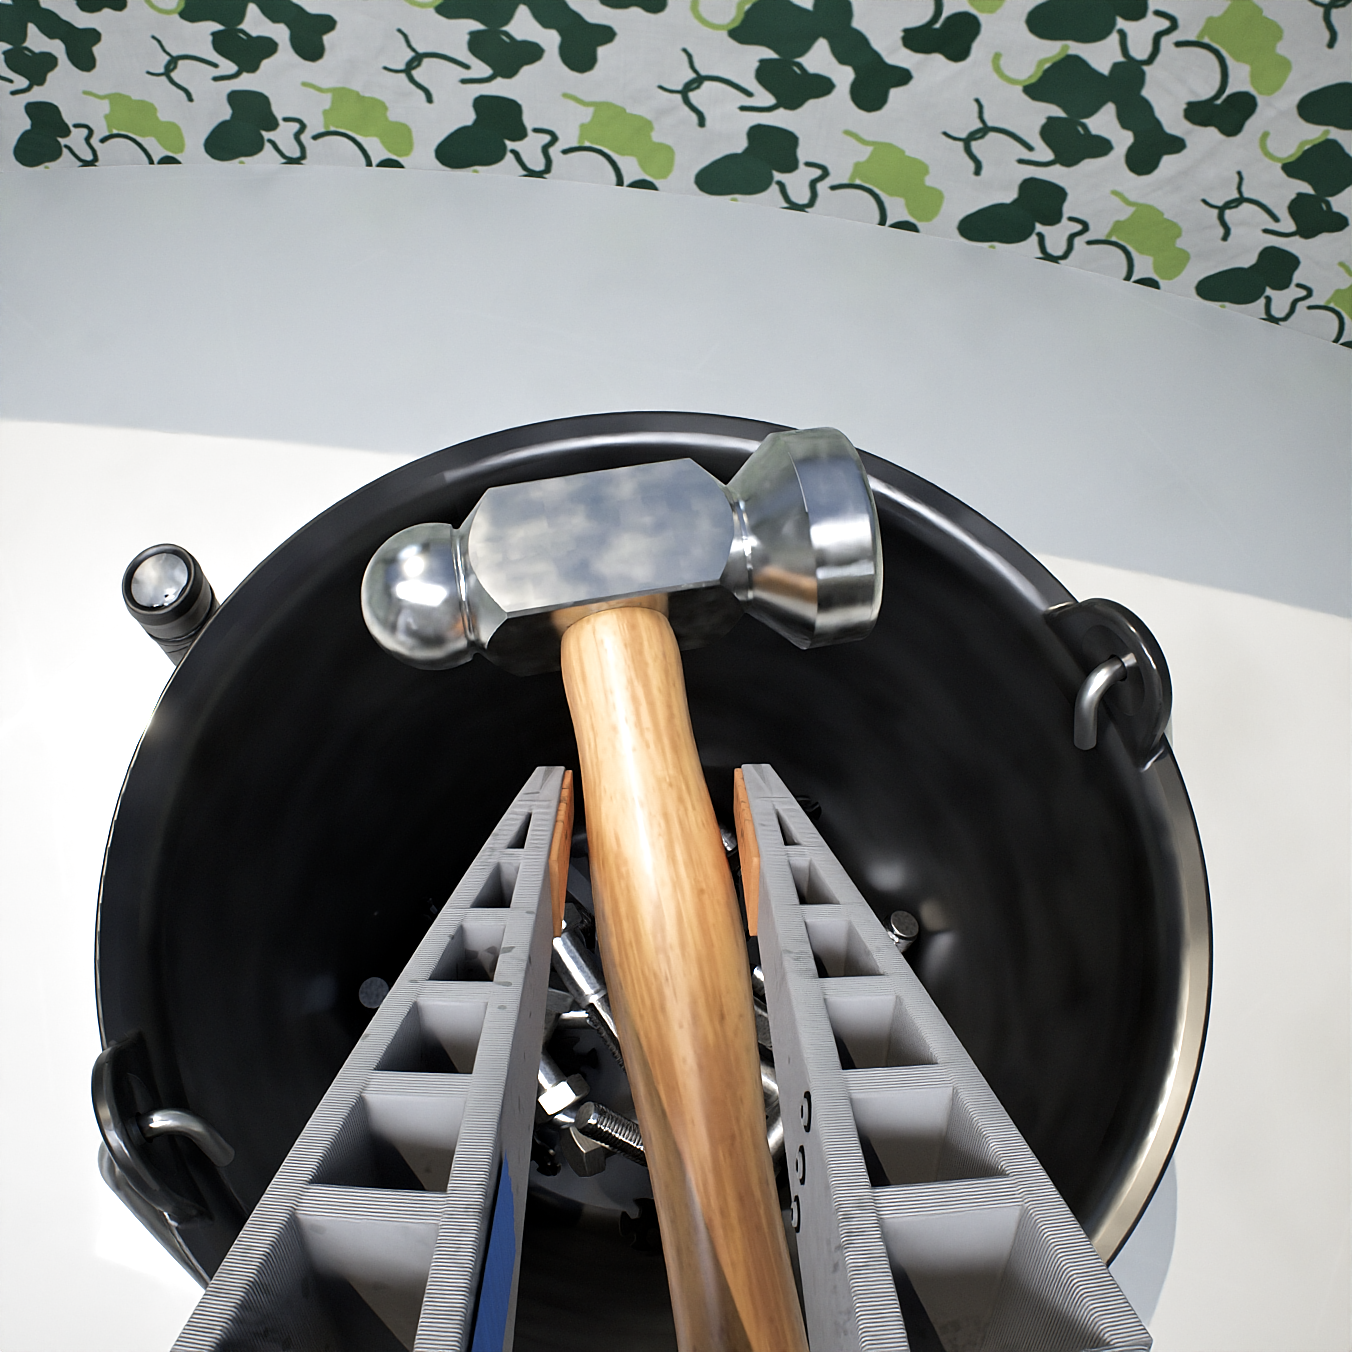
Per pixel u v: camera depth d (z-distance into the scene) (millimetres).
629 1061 142
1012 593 334
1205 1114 522
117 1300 460
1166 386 704
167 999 285
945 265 732
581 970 471
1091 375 702
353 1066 93
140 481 637
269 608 320
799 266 723
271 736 342
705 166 718
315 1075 373
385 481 334
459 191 739
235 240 717
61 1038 510
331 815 395
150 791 295
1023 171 671
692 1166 133
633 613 161
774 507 162
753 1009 146
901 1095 90
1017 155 659
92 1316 455
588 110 683
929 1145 92
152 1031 274
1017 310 720
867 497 160
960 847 412
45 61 646
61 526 623
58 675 586
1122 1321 62
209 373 670
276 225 723
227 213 728
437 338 685
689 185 737
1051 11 549
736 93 655
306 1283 76
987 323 713
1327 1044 537
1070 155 649
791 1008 104
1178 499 668
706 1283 128
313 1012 390
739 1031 141
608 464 350
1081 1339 64
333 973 415
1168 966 291
